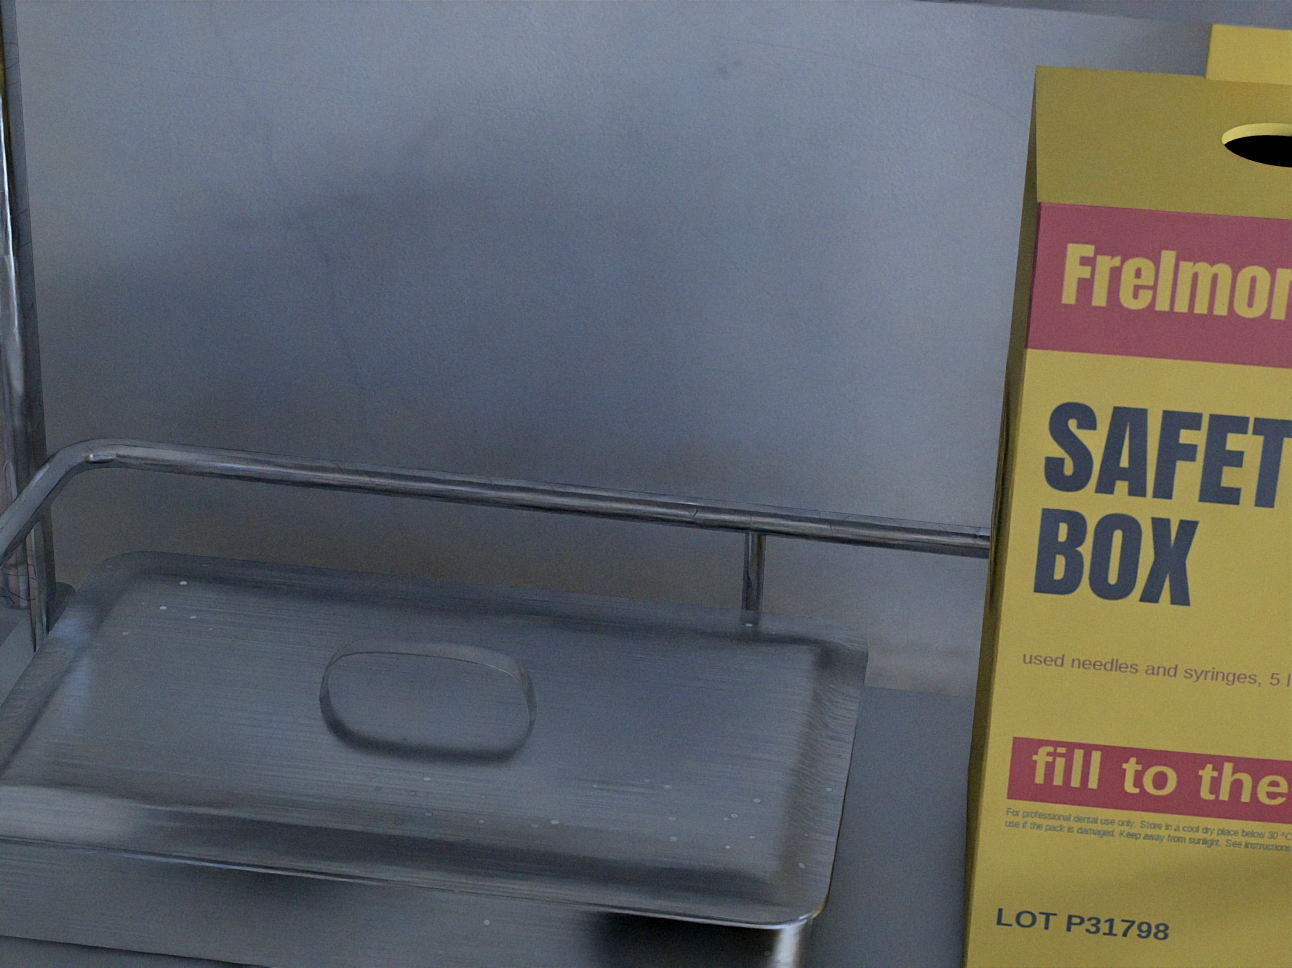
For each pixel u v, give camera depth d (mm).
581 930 951
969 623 1222
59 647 1070
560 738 1015
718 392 1194
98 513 1270
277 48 1158
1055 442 898
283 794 978
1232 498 899
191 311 1218
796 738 1021
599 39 1134
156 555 1135
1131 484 901
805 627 1092
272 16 1153
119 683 1038
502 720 1024
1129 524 907
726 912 936
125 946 985
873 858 1050
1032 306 878
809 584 1227
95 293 1221
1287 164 975
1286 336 873
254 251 1200
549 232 1174
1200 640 922
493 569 1249
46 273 1221
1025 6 601
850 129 1134
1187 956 977
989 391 1173
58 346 1236
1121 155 899
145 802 973
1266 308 870
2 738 1013
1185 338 877
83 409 1247
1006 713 943
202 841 962
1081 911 973
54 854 969
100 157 1193
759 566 1118
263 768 992
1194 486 898
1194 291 870
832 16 1115
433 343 1205
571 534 1235
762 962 947
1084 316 878
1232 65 963
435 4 1139
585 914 948
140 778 984
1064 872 967
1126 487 902
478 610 1093
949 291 1157
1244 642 920
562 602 1103
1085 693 936
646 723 1025
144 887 970
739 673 1058
